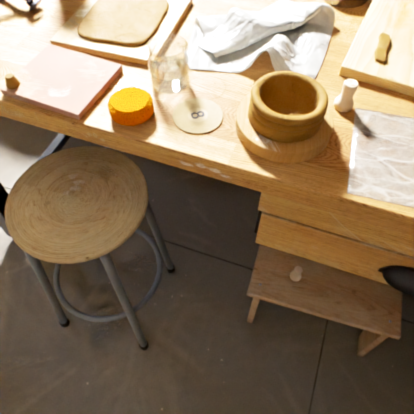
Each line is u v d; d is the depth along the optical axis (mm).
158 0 790
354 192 550
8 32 757
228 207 1504
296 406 1125
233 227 1455
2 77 683
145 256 1386
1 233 1434
